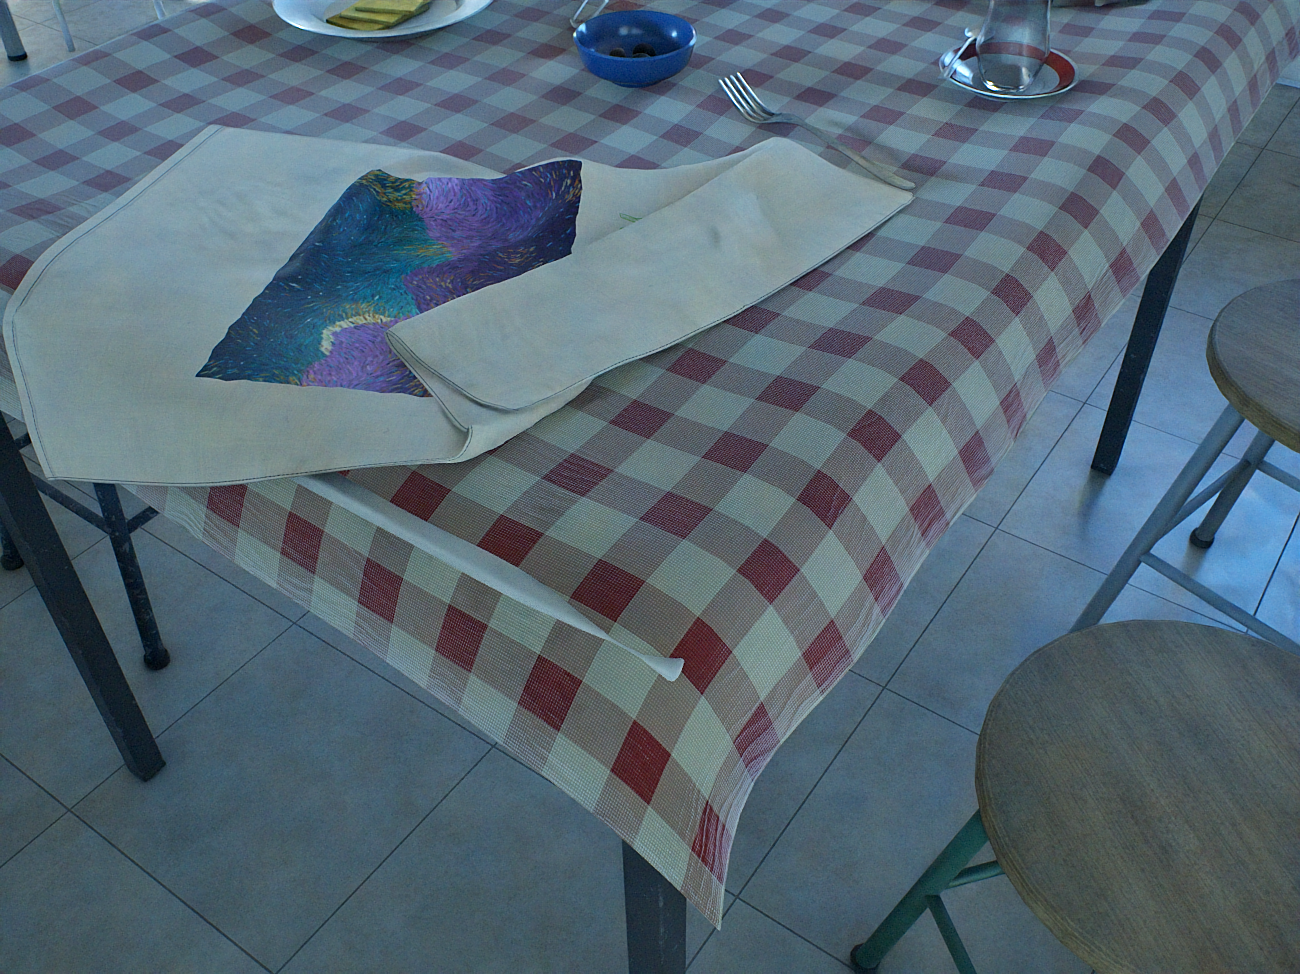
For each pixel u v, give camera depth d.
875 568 0.639
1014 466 1.767
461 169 0.898
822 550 0.617
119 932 1.251
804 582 0.604
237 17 1.101
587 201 0.823
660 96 0.991
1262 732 0.876
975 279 0.779
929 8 1.121
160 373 0.715
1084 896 0.784
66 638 1.234
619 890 1.280
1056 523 1.680
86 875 1.299
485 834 1.330
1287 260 2.166
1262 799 0.835
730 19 1.107
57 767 1.400
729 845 0.562
